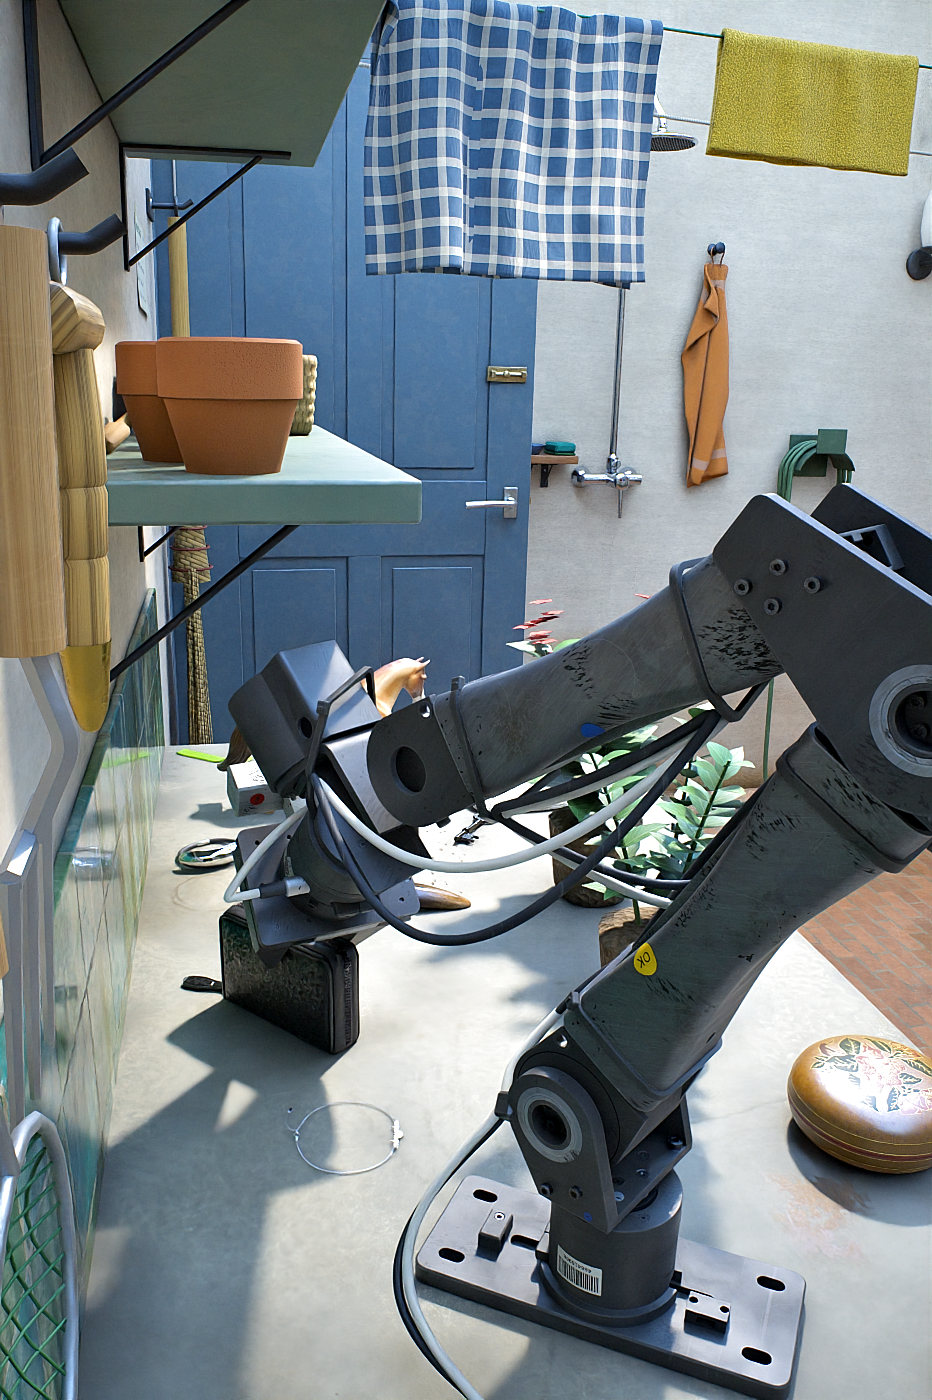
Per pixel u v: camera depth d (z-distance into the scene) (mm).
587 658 433
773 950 445
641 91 1316
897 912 2818
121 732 821
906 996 2423
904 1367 494
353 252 2372
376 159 1282
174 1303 523
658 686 414
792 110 1346
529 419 2564
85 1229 532
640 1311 504
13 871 298
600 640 428
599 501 3272
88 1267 533
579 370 3144
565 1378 488
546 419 3165
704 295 3117
